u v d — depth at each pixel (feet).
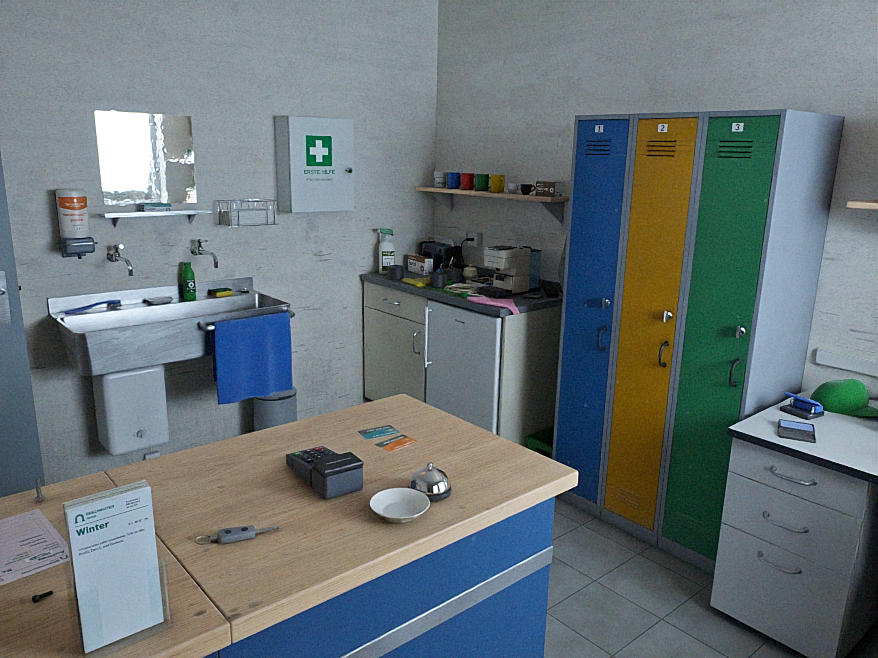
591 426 10.323
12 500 4.145
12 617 3.125
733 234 8.238
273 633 3.491
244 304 11.965
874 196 8.504
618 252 9.507
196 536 3.807
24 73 9.561
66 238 9.959
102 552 2.869
